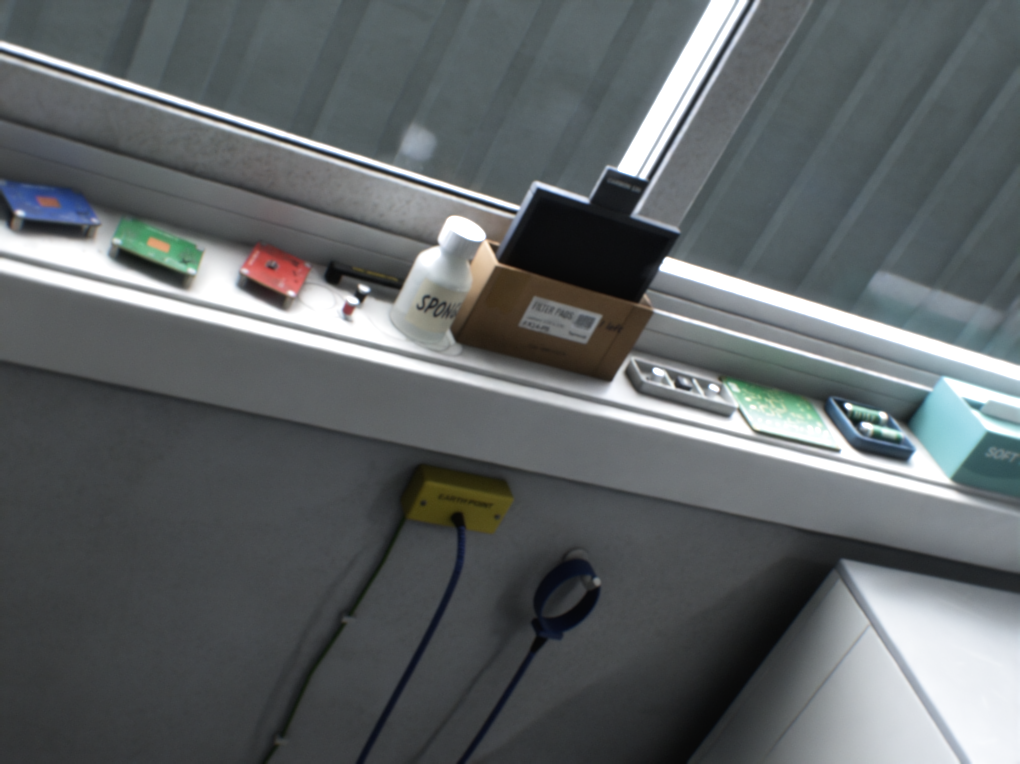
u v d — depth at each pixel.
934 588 1.307
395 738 1.302
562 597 1.250
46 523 1.039
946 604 1.293
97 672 1.144
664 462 1.159
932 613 1.266
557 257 1.075
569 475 1.137
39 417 0.982
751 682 1.339
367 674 1.238
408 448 1.095
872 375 1.324
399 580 1.179
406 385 1.034
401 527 1.135
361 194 1.060
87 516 1.045
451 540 1.168
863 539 1.293
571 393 1.107
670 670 1.358
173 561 1.096
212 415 1.022
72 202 0.959
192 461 1.042
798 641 1.296
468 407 1.063
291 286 1.006
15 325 0.913
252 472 1.065
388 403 1.039
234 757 1.254
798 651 1.293
